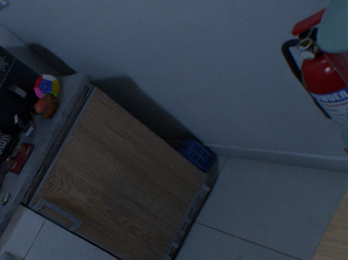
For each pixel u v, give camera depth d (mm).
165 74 1370
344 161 1244
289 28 863
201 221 1697
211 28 1006
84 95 1397
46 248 1399
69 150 1375
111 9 1173
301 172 1435
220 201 1667
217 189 1711
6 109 1509
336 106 794
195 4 954
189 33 1076
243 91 1201
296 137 1287
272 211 1453
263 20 883
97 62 1586
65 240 1425
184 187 1614
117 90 1752
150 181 1539
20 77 1509
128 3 1099
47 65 1879
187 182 1616
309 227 1318
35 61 1852
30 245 1372
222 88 1251
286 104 1142
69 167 1386
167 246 1627
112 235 1507
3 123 1551
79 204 1426
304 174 1422
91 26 1336
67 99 1344
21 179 1330
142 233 1564
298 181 1428
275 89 1102
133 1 1077
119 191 1488
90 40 1437
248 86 1161
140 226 1554
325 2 753
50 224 1390
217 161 1789
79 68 1752
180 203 1619
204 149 1768
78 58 1653
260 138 1434
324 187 1342
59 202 1392
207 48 1095
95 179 1437
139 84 1565
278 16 848
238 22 932
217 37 1027
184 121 1669
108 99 1406
